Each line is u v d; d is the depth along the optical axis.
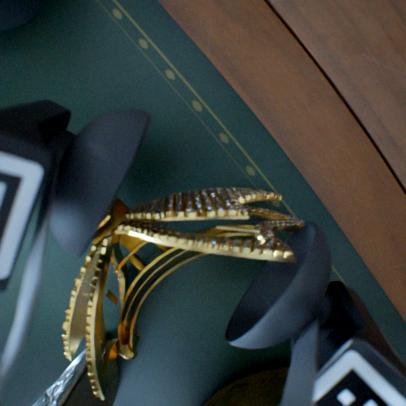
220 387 0.109
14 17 0.079
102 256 0.072
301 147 0.089
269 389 0.087
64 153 0.056
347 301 0.060
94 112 0.090
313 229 0.073
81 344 0.108
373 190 0.090
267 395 0.084
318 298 0.057
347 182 0.090
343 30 0.081
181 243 0.060
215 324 0.103
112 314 0.104
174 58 0.085
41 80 0.088
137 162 0.092
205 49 0.085
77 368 0.085
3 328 0.109
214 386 0.109
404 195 0.090
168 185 0.093
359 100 0.085
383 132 0.087
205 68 0.085
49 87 0.088
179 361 0.107
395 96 0.084
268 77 0.085
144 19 0.083
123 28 0.084
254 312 0.082
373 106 0.085
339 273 0.096
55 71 0.087
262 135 0.088
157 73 0.086
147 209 0.069
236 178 0.092
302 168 0.090
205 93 0.087
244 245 0.057
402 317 0.099
